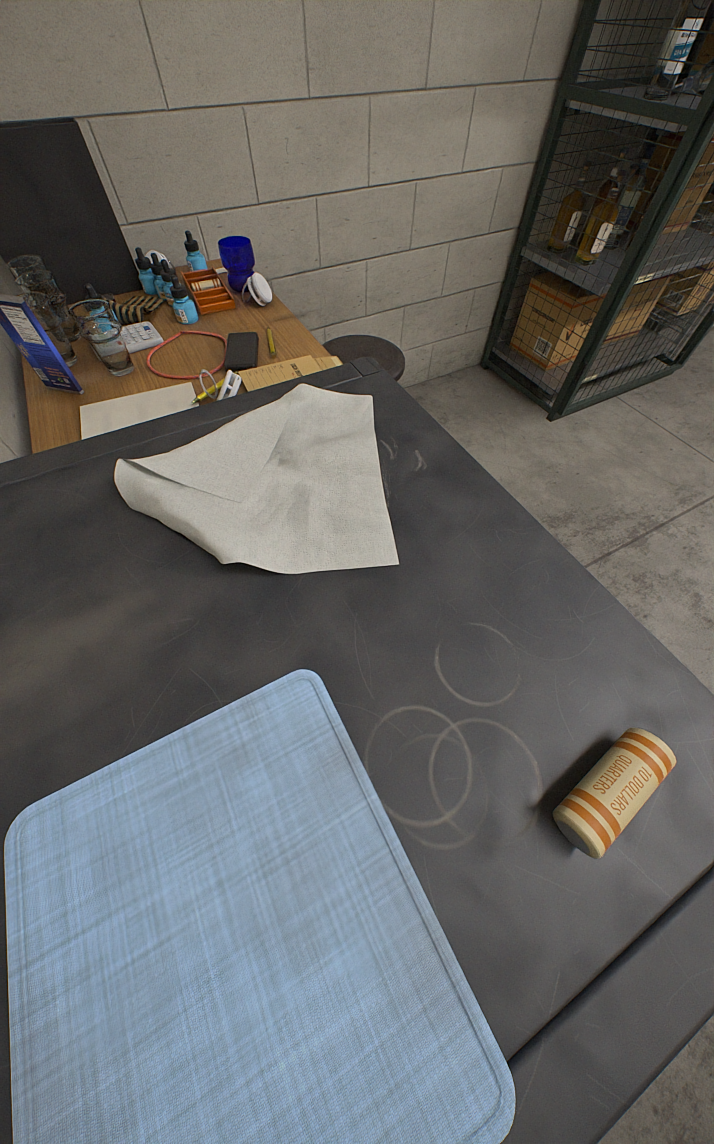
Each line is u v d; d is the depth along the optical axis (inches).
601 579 55.98
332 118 45.08
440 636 10.59
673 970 7.06
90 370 32.08
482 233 64.28
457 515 12.96
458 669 10.09
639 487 66.14
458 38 45.12
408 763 8.88
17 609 10.93
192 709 9.49
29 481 13.67
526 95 52.61
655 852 8.01
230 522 12.09
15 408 30.31
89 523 12.65
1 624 10.68
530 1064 6.44
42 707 9.49
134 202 42.52
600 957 7.14
